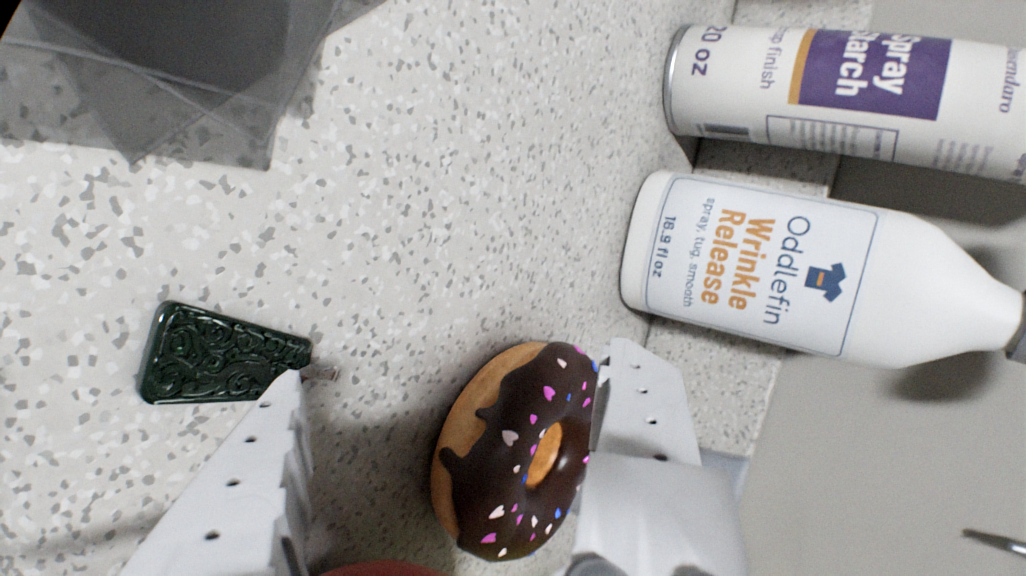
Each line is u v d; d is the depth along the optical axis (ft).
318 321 0.499
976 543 0.962
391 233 0.545
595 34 0.755
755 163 1.142
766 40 0.883
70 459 0.339
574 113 0.764
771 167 1.125
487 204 0.658
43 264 0.301
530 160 0.707
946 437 1.005
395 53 0.490
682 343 1.197
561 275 0.850
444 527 0.693
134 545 0.391
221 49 0.362
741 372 1.132
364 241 0.520
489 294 0.707
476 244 0.660
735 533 0.185
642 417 0.298
